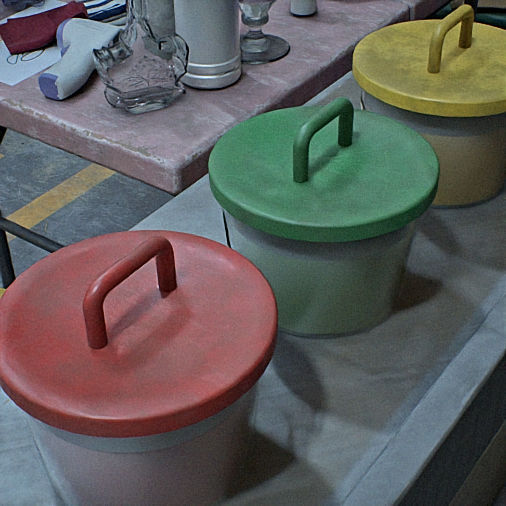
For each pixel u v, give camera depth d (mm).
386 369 476
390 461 396
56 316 388
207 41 1096
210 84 1128
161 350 370
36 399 348
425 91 544
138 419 340
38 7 1363
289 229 441
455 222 581
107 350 370
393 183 466
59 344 374
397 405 456
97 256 421
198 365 362
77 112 1098
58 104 1115
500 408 484
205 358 365
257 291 397
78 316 387
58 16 1303
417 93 542
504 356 449
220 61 1115
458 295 523
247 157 489
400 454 399
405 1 1365
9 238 2127
